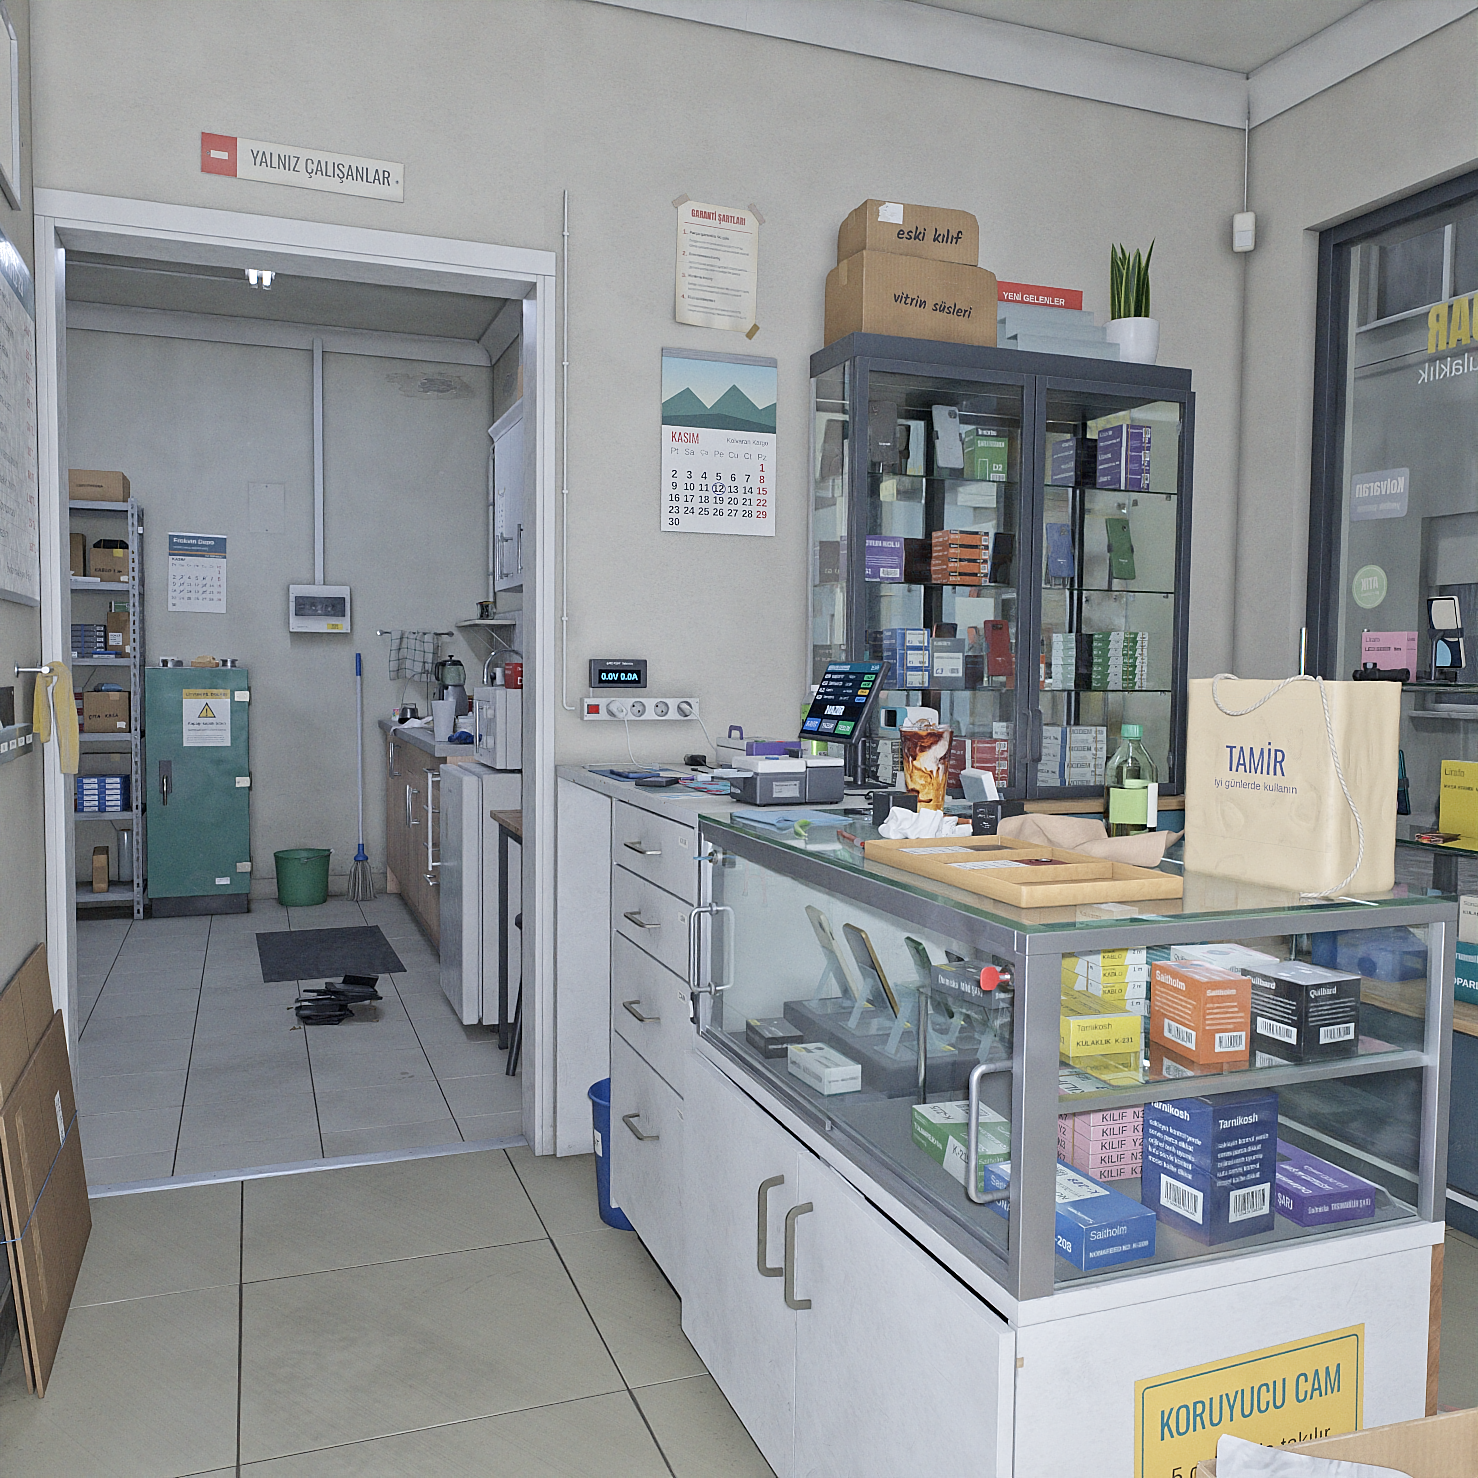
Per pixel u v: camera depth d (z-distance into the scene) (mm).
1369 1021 2940
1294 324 3566
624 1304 2411
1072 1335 1261
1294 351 3566
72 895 2839
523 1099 3260
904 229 3115
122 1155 3112
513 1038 3749
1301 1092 3133
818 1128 1677
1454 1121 2734
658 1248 2344
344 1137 3245
